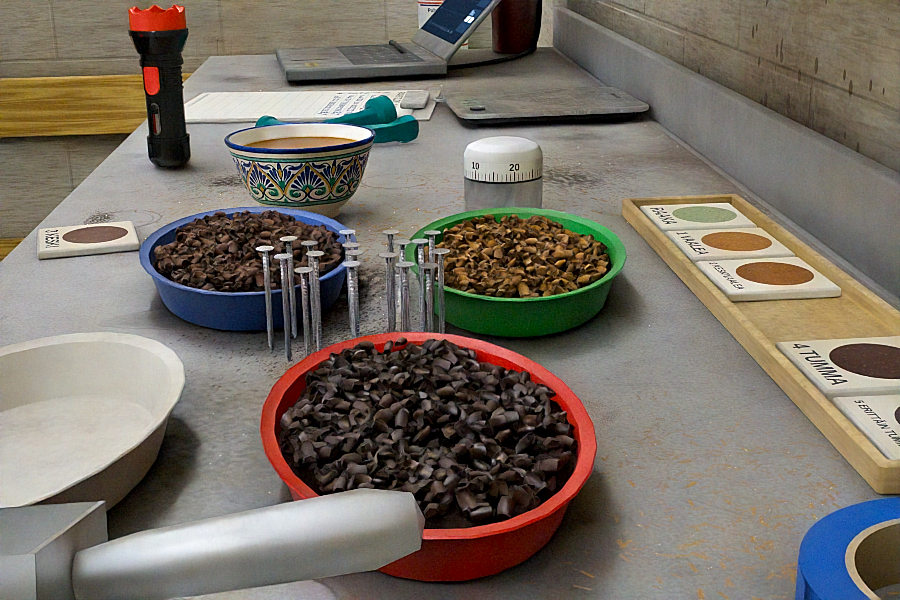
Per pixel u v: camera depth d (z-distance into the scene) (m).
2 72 2.950
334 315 0.747
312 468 0.479
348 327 0.725
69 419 0.594
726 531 0.482
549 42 2.336
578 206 1.003
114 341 0.623
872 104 0.845
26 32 2.925
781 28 1.025
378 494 0.378
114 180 1.135
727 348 0.679
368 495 0.376
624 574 0.453
